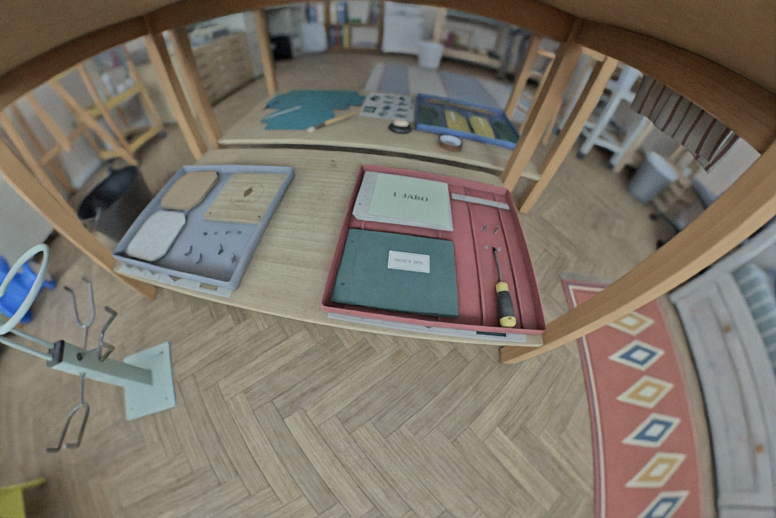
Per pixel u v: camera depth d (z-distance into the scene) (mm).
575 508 354
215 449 427
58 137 551
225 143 838
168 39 1267
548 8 309
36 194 227
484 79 2368
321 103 1026
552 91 458
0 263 332
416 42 2533
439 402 542
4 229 411
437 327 452
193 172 663
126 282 520
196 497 348
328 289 477
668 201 1077
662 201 1130
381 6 2262
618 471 386
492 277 519
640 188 1159
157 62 447
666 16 86
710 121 146
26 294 437
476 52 2631
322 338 621
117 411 414
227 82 1563
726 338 419
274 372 558
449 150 819
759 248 315
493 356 613
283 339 610
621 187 1269
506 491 407
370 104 1040
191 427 445
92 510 228
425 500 405
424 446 480
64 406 362
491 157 831
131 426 404
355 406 529
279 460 438
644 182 1115
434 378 577
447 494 412
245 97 1627
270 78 1086
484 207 652
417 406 536
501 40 2544
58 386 387
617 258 861
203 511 331
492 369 592
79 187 977
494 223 618
